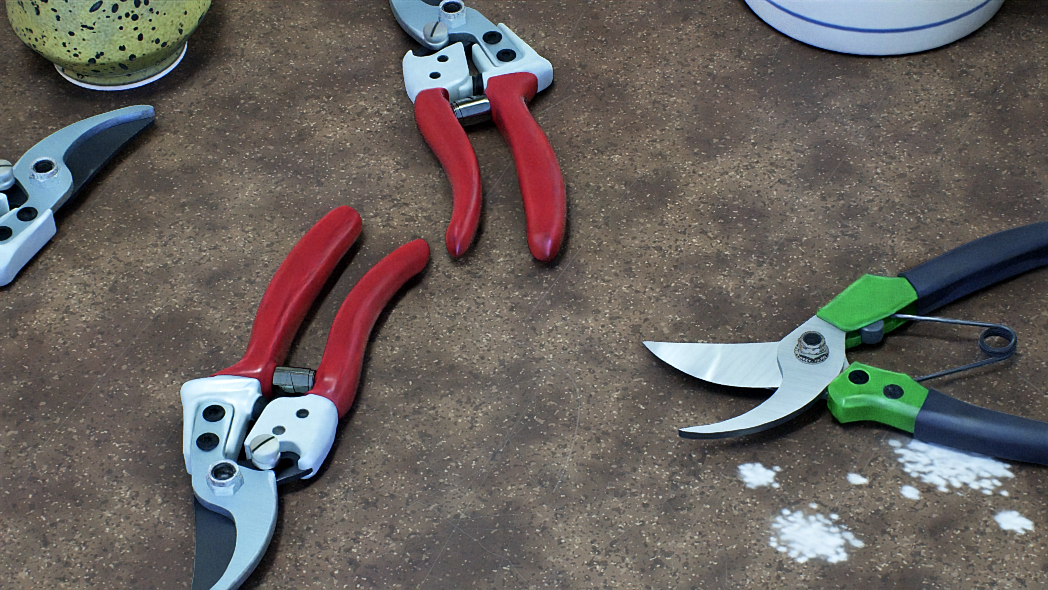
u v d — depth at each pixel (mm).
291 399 922
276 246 1006
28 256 999
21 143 1059
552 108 1062
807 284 978
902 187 1017
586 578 875
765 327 961
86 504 909
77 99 1079
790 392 919
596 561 880
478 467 915
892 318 950
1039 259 975
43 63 1098
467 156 1013
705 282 981
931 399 909
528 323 968
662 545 884
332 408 920
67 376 957
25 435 935
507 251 998
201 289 989
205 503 891
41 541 897
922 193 1013
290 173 1038
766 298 973
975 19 1078
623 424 927
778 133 1044
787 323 962
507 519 896
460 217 989
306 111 1067
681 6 1109
